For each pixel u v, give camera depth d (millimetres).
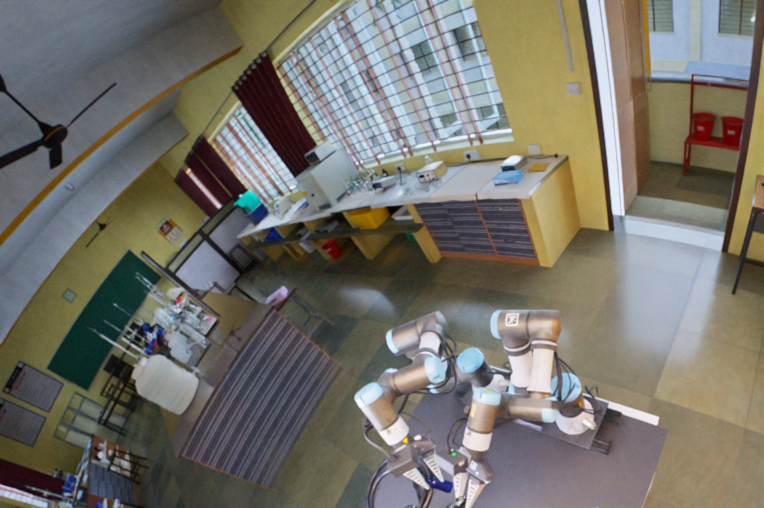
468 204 2326
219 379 1692
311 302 3430
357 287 3267
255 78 1703
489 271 2825
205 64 1212
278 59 1654
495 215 2348
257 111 2155
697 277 2356
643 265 2505
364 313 2991
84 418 3359
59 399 3056
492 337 2451
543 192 2153
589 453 1102
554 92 1740
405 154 2697
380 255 3477
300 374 2322
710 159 3009
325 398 2588
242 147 2898
